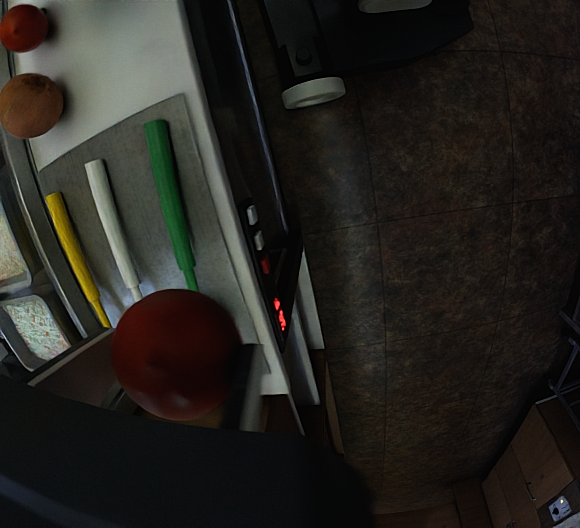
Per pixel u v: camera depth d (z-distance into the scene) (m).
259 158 0.690
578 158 0.733
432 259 1.040
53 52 0.191
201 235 0.261
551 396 1.188
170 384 0.077
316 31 0.604
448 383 1.328
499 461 1.529
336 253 1.088
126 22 0.179
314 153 0.935
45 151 0.245
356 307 1.183
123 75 0.203
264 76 0.836
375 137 0.880
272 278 0.352
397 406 1.448
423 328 1.188
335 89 0.684
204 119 0.218
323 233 1.059
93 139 0.230
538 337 1.128
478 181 0.879
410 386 1.362
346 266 1.106
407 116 0.830
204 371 0.083
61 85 0.209
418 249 1.032
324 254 1.096
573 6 0.452
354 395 1.437
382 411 1.480
